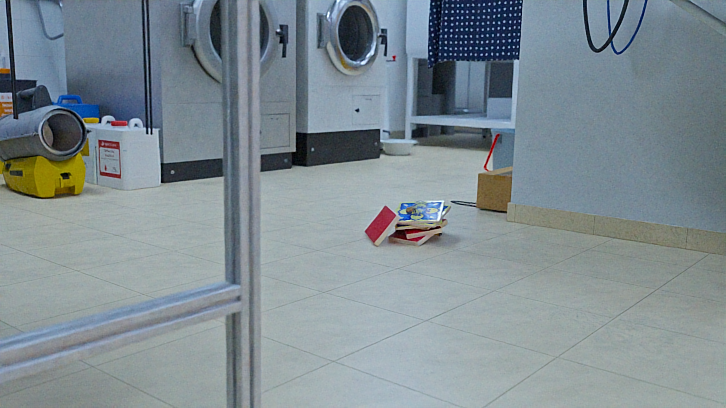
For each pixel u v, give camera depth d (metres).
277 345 1.360
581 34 2.376
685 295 1.747
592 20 2.347
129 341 0.866
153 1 3.221
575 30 2.387
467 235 2.372
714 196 2.177
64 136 3.052
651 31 2.234
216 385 1.178
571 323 1.523
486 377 1.234
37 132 2.786
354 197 3.086
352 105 4.334
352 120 4.350
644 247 2.256
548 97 2.477
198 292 0.967
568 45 2.409
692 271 1.976
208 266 1.913
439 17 2.906
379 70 4.494
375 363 1.284
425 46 5.419
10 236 2.212
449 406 1.121
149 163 3.201
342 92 4.245
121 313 0.879
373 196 3.124
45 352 0.793
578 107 2.413
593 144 2.396
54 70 4.211
